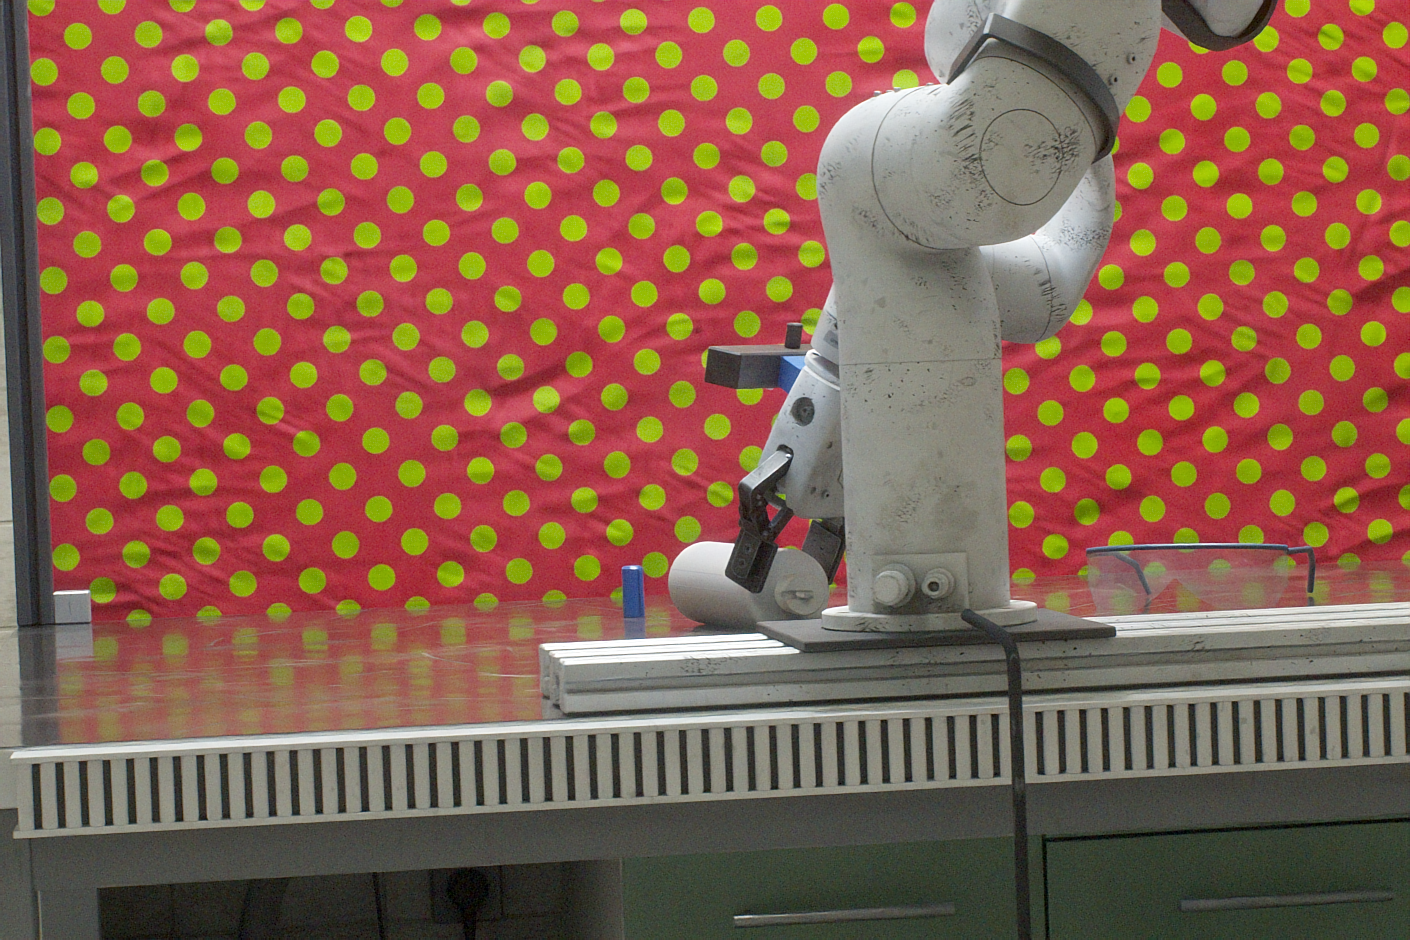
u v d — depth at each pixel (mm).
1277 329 3240
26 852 2020
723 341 3173
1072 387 3216
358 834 2044
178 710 2195
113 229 3101
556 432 3156
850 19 3181
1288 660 2116
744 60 3170
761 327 3178
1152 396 3226
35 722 2152
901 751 2044
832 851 3275
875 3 3184
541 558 3157
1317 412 3246
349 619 2994
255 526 3123
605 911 3405
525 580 3155
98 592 3107
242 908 3608
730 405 3176
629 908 3251
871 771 2042
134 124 3101
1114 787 2102
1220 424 3235
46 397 3097
